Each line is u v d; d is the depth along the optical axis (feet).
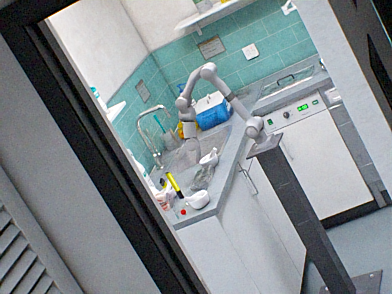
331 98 15.248
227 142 14.569
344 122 15.399
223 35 17.165
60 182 7.563
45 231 7.815
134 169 8.295
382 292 13.516
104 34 15.886
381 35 5.855
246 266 12.327
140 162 15.041
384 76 4.816
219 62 17.423
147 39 17.538
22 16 6.916
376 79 4.213
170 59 17.601
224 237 12.118
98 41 15.510
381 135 3.874
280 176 12.978
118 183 7.449
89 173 7.417
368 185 16.025
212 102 16.041
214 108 15.788
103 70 15.207
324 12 3.688
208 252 12.275
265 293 12.605
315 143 15.680
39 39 7.143
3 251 7.525
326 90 15.210
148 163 15.337
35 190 7.649
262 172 14.880
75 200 7.612
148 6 17.236
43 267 7.309
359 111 3.844
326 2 3.669
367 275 14.146
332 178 15.911
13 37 7.010
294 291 13.887
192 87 12.897
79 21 15.101
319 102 15.330
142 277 7.824
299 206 13.126
